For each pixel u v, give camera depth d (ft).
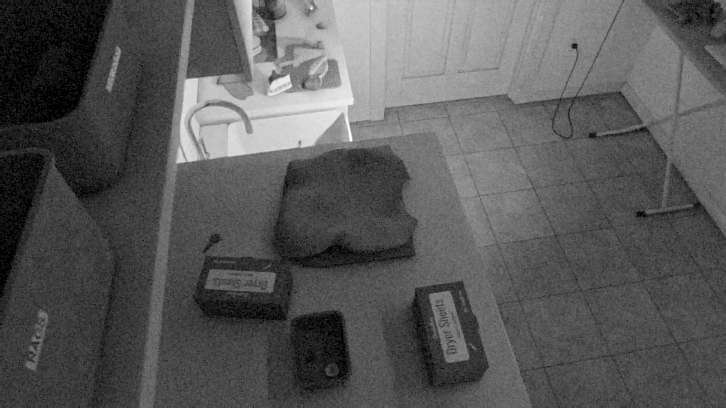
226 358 2.852
